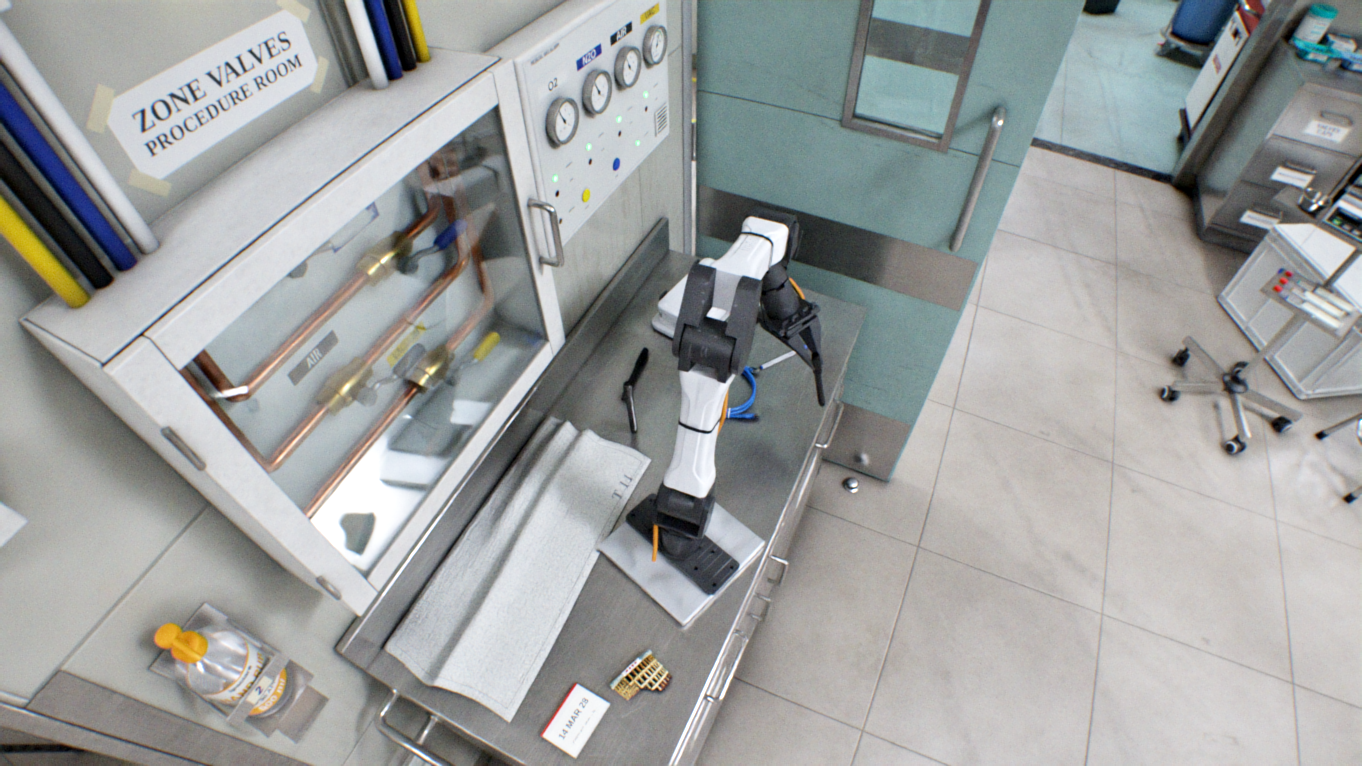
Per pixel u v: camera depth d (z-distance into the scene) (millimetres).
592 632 1000
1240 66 2744
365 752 1053
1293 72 2377
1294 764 1534
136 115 449
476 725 910
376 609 937
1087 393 2361
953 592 1896
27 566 473
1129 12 4933
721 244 1710
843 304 1443
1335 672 1677
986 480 2136
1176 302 2677
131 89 439
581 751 889
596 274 1300
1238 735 1590
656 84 1116
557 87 856
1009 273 2790
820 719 1684
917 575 1935
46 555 486
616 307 1399
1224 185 2773
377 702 1044
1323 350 2206
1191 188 3225
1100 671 1724
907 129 1292
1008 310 2643
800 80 1286
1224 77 2963
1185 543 1961
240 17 495
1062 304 2666
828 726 1671
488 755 1600
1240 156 2682
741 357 827
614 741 898
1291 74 2394
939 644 1799
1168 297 2698
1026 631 1810
